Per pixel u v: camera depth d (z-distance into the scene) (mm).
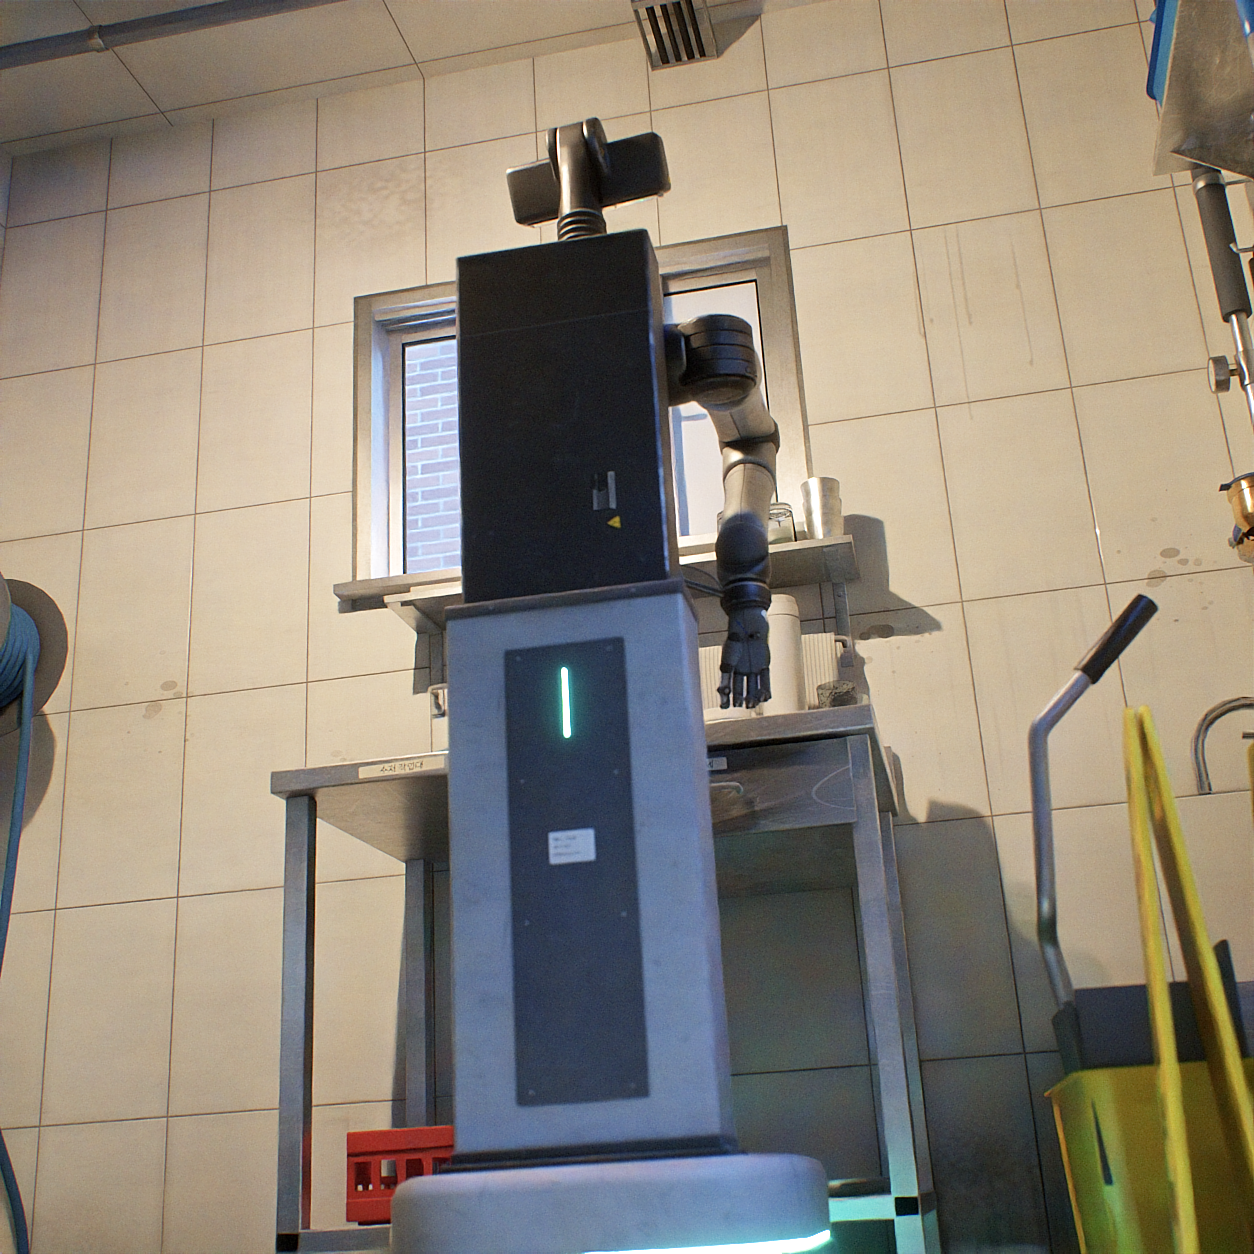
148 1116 2793
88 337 3403
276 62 3378
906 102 3178
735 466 2174
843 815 2139
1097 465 2838
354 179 3399
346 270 3322
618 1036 1488
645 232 1807
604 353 1761
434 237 3305
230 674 3056
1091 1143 1626
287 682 3025
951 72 3180
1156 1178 1573
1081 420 2873
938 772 2711
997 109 3129
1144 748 1446
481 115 3387
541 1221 1391
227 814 2958
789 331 3054
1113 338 2914
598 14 3298
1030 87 3131
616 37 3366
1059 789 2660
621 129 3299
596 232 2031
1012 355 2944
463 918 1556
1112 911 2576
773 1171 1410
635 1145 1451
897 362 2988
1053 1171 2465
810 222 3130
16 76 3372
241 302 3351
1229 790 2603
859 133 3176
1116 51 3118
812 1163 1578
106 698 3095
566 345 1773
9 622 2733
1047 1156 2473
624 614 1634
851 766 2168
